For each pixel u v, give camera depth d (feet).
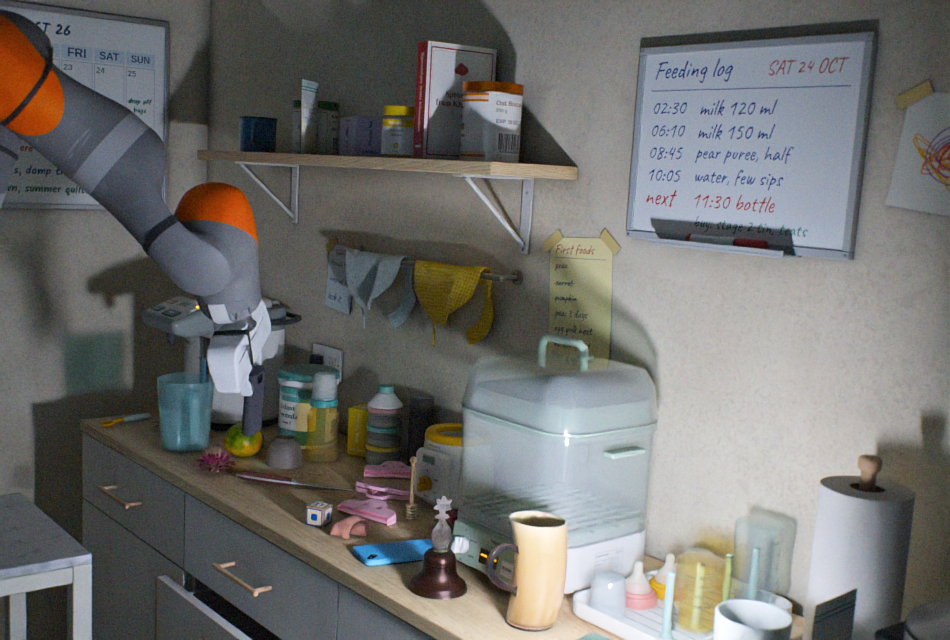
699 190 5.411
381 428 7.203
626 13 5.759
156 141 5.228
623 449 5.135
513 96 6.068
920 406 4.615
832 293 4.908
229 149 9.290
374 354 7.767
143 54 9.080
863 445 4.831
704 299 5.467
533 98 6.347
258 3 8.766
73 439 9.259
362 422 7.424
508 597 5.116
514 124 6.108
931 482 4.596
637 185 5.723
